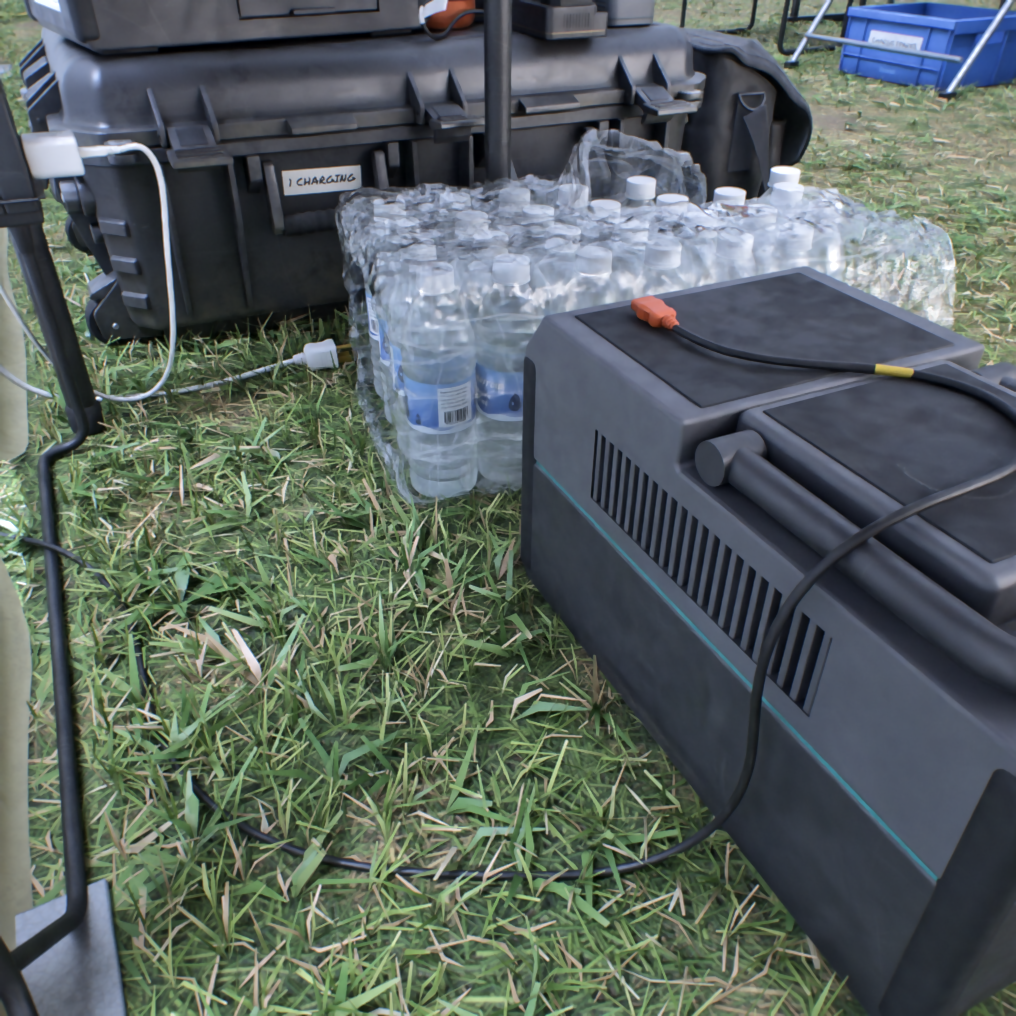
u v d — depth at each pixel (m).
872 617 0.358
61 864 0.491
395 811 0.518
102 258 1.005
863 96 2.370
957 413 0.442
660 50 1.091
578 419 0.538
